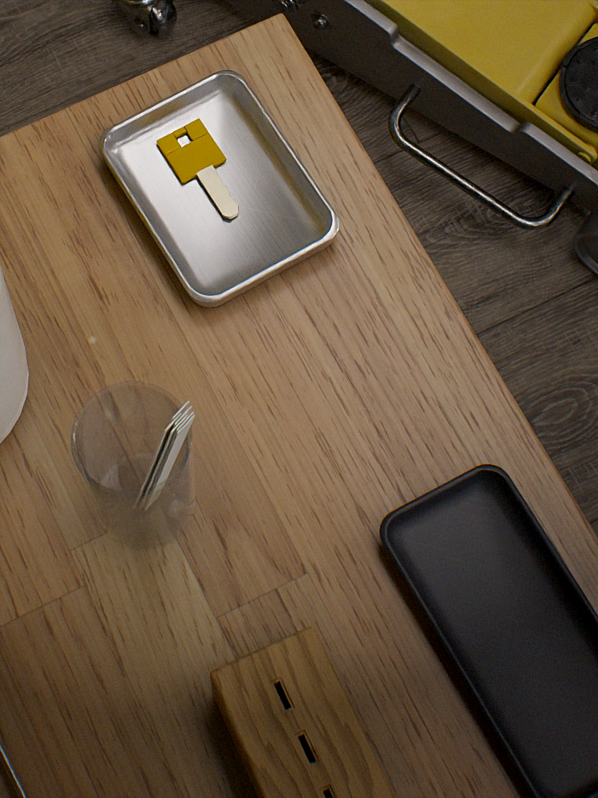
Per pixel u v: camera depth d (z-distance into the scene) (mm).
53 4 2128
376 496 927
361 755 844
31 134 1021
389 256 981
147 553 920
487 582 903
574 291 1951
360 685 889
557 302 1946
